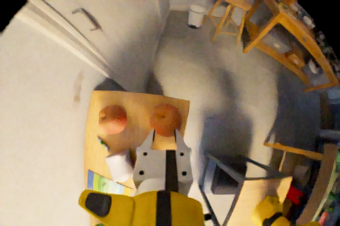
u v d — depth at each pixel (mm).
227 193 817
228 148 1028
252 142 997
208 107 1012
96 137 337
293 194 497
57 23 90
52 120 207
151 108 314
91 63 274
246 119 983
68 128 273
